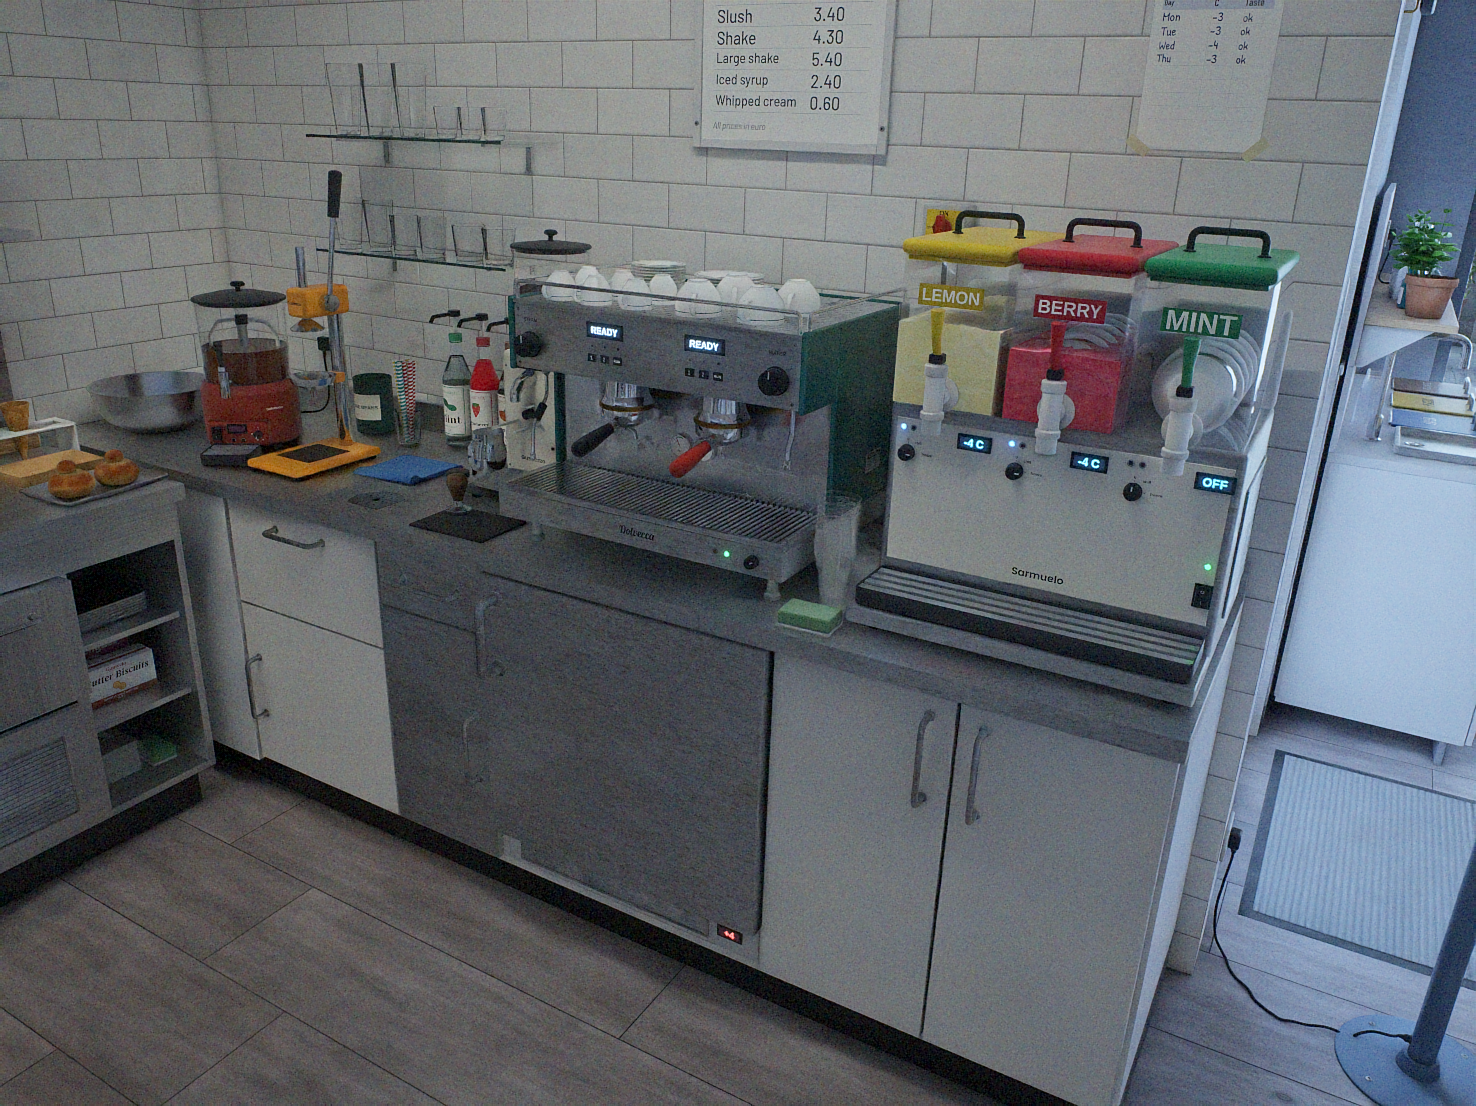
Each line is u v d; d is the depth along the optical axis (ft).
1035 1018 6.337
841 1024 7.370
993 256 5.696
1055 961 6.159
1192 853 7.728
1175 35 6.327
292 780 9.826
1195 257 5.426
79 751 8.317
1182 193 6.555
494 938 8.154
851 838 6.625
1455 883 9.067
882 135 7.314
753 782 6.775
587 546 7.529
